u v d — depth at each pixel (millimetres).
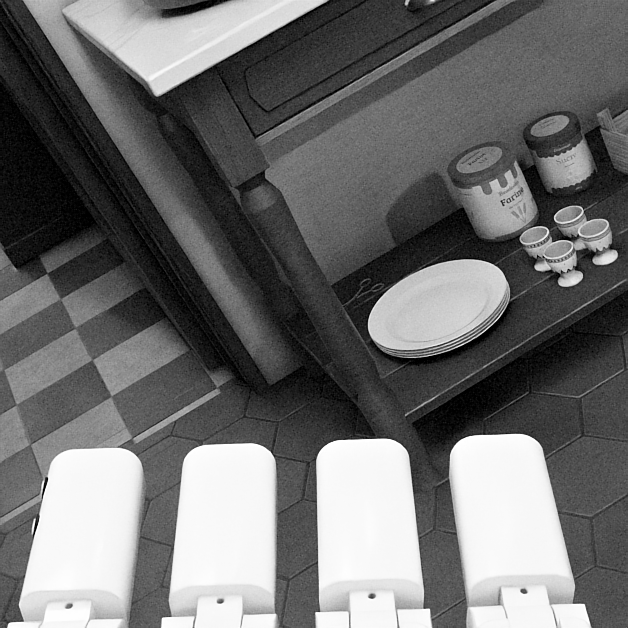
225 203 2132
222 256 2244
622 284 1936
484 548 164
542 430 1958
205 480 176
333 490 174
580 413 1956
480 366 1910
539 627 154
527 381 2075
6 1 1914
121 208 2304
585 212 2143
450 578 1781
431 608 1749
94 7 1872
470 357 1940
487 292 2017
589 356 2059
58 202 3392
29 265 3398
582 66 2352
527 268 2077
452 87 2270
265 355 2364
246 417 2344
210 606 161
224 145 1589
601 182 2202
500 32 2259
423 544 1861
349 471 176
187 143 2058
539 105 2354
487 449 179
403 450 181
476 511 170
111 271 3138
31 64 2057
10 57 2118
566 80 2352
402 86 2233
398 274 2237
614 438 1876
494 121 2332
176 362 2622
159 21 1653
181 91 1539
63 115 2112
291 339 2300
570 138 2148
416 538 169
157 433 2426
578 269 2012
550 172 2190
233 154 1599
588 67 2358
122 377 2667
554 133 2150
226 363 2432
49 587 161
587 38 2331
